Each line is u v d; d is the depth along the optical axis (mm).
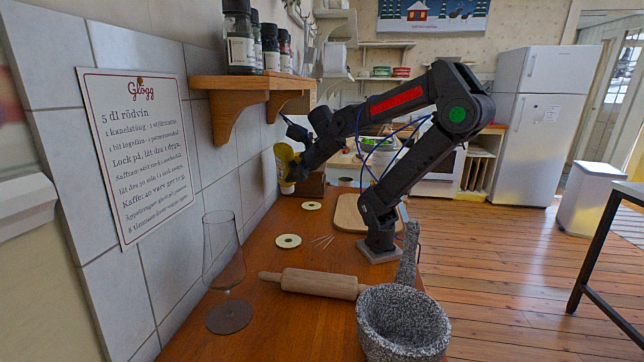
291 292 513
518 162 2840
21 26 212
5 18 202
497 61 3123
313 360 386
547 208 3005
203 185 482
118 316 320
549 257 2121
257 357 389
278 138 918
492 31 3039
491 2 2956
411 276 500
